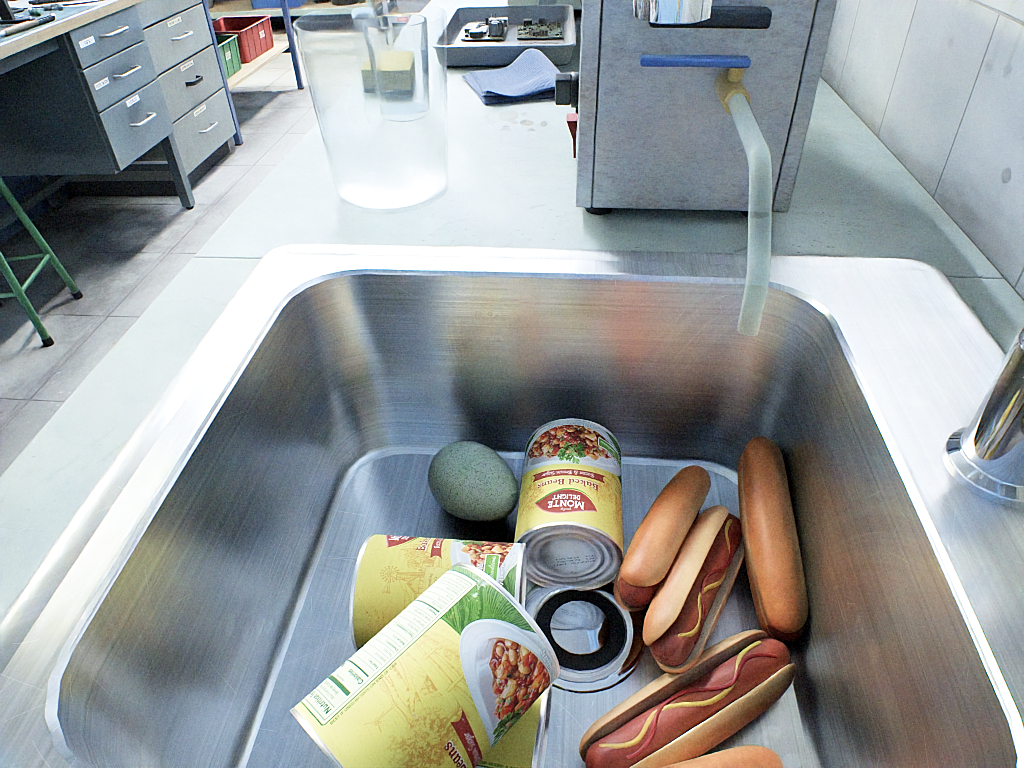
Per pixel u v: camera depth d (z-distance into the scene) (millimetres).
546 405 560
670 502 476
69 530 318
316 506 524
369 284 509
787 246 519
